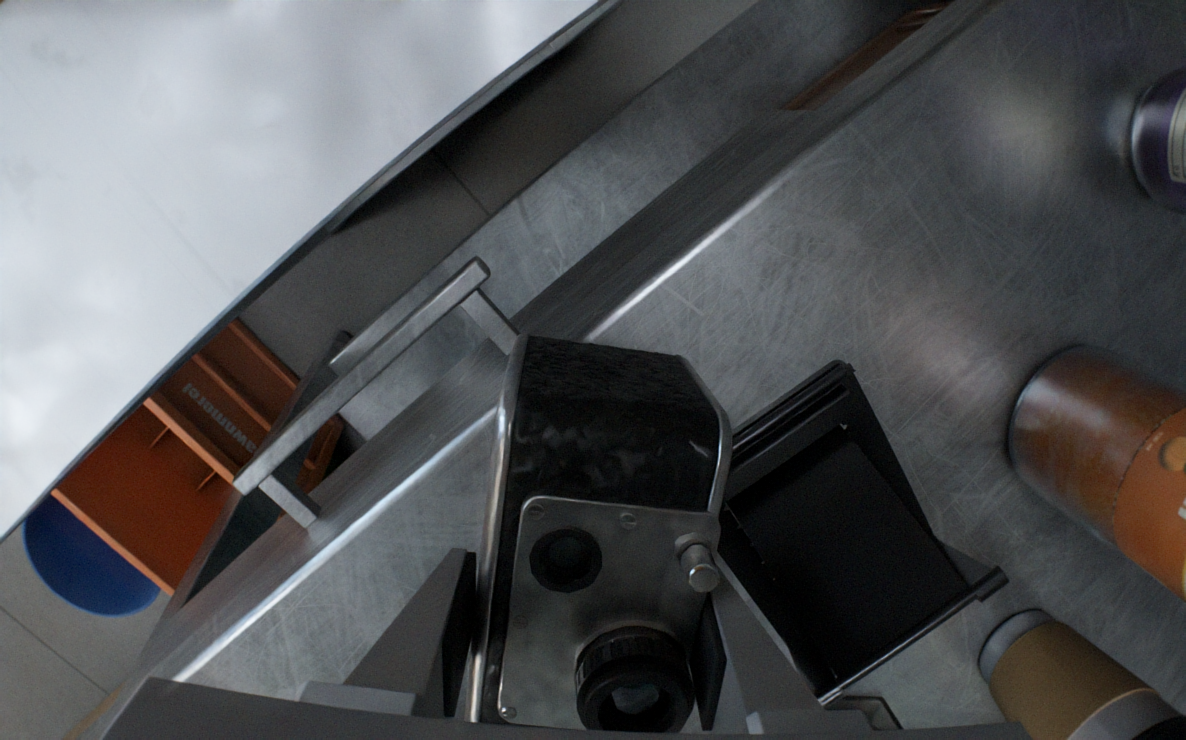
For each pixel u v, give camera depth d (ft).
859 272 0.807
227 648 0.850
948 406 0.886
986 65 0.747
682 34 3.330
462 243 2.966
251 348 3.404
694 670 0.470
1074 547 1.015
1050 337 0.879
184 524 3.014
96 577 3.264
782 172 0.762
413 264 3.508
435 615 0.422
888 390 0.864
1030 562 1.007
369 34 0.700
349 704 0.324
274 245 0.756
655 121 2.912
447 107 0.738
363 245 3.440
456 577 0.466
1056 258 0.842
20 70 0.644
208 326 0.774
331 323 3.538
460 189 3.425
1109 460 0.726
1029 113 0.773
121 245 0.726
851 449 0.836
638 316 0.786
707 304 0.793
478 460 0.814
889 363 0.852
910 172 0.777
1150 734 0.732
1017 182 0.800
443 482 0.816
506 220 2.958
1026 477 0.898
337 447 3.755
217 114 0.700
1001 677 0.973
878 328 0.834
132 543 2.659
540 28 0.725
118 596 3.219
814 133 0.780
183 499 3.121
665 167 2.981
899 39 2.713
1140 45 0.763
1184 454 0.641
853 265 0.804
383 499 0.820
